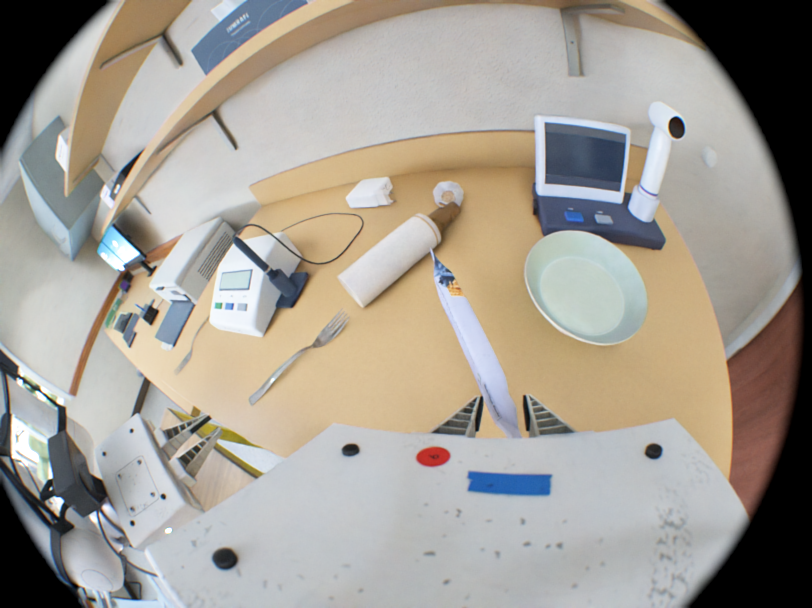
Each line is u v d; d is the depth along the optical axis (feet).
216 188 2.209
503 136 1.233
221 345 1.344
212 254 2.335
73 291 3.586
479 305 0.971
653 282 0.724
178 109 0.720
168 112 1.299
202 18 0.560
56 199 1.208
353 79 1.162
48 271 2.562
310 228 1.670
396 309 1.084
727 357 1.423
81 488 0.198
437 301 1.041
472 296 1.002
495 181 1.361
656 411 0.511
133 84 0.861
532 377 0.763
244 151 1.766
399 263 1.049
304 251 1.538
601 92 0.727
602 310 0.737
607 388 0.639
